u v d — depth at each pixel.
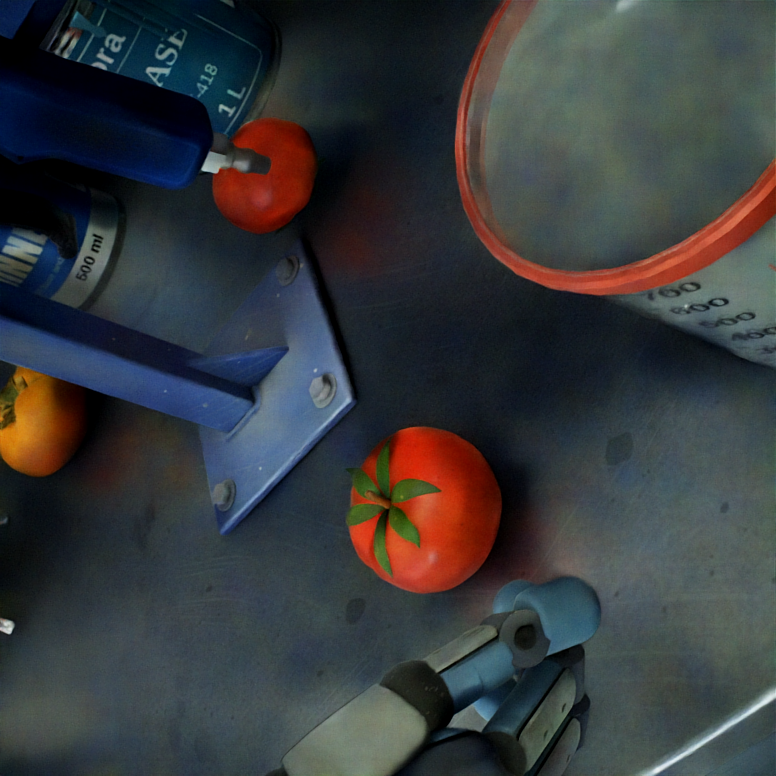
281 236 0.551
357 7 0.563
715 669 0.299
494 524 0.366
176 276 0.631
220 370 0.501
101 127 0.371
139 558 0.571
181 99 0.394
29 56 0.357
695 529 0.319
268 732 0.447
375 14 0.547
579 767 0.325
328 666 0.430
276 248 0.552
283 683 0.448
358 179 0.513
